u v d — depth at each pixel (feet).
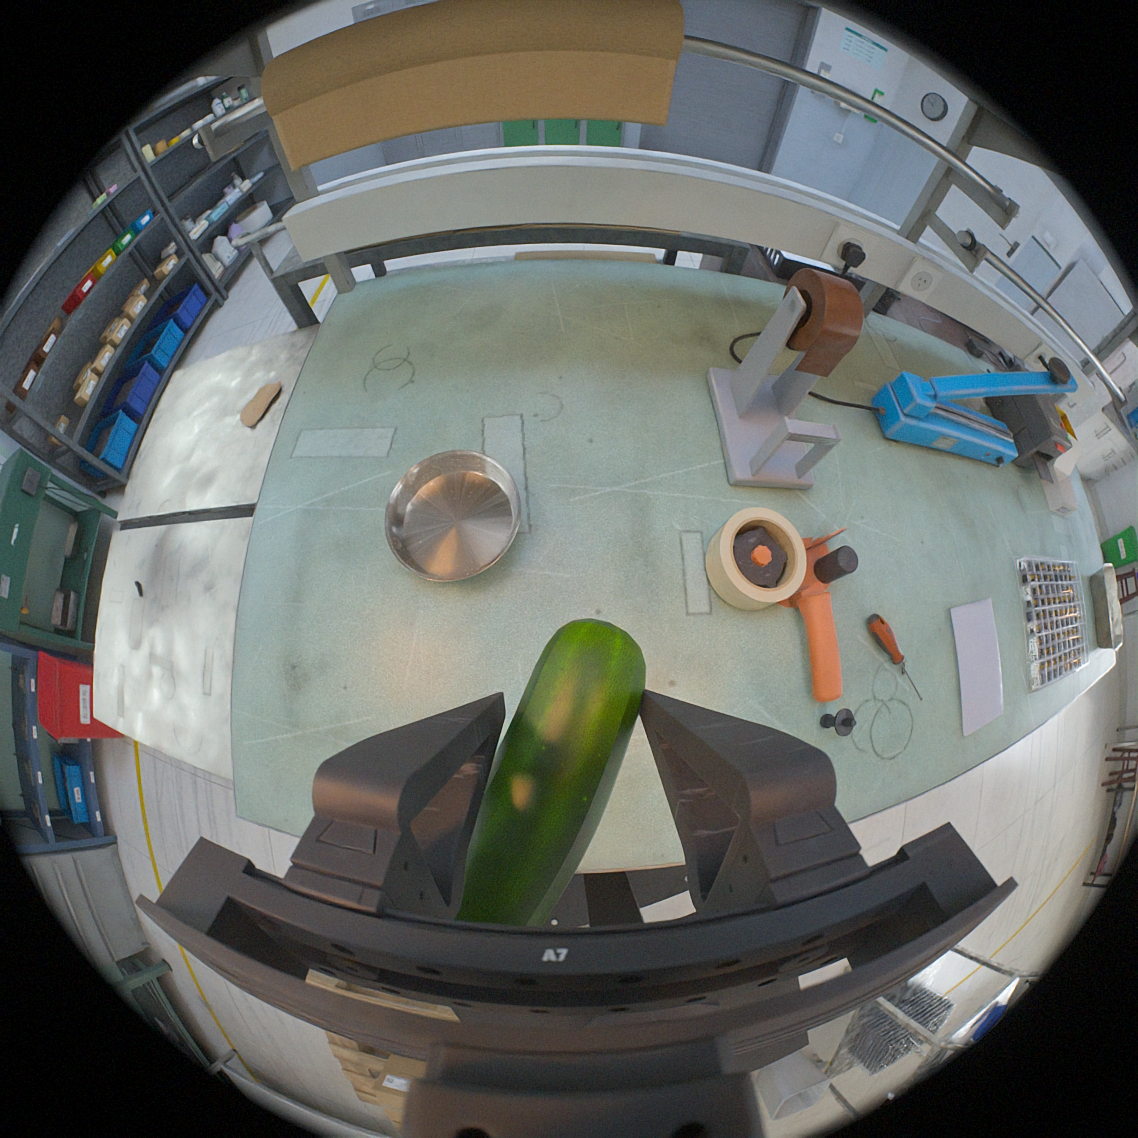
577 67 0.578
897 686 1.340
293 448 1.591
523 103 0.707
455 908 0.253
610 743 0.387
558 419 1.637
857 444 1.669
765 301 1.948
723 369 1.664
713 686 1.347
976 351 2.343
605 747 0.385
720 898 0.216
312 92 0.465
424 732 0.296
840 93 0.506
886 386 1.567
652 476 1.570
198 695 1.456
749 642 1.393
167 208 2.907
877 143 4.770
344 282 1.841
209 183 4.325
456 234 1.887
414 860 0.204
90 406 3.013
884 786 1.217
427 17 0.325
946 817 3.327
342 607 1.394
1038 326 1.405
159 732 1.366
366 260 1.949
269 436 1.877
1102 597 1.333
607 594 1.434
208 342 5.455
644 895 3.241
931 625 1.416
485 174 1.236
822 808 0.195
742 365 1.485
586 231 1.928
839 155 5.803
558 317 1.823
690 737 0.296
